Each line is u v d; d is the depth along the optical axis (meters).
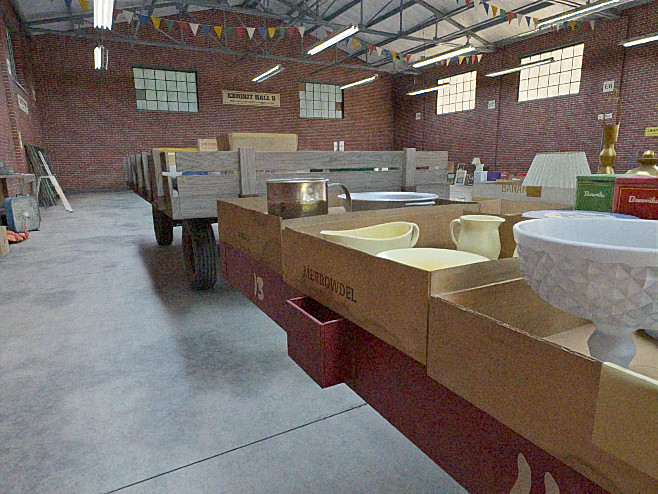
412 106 20.517
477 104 17.069
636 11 11.852
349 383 0.541
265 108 18.432
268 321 2.602
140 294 3.186
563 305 0.285
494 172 15.440
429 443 0.409
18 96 10.411
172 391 1.813
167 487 1.273
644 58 11.808
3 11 10.040
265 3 16.891
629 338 0.304
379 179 2.970
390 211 0.765
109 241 5.447
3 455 1.425
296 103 19.083
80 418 1.628
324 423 1.575
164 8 15.060
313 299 0.598
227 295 3.131
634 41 10.564
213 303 2.955
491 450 0.340
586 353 0.389
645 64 11.807
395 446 1.442
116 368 2.026
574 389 0.241
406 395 0.434
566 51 13.846
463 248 0.690
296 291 0.663
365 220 0.711
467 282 0.385
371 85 20.824
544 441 0.263
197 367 2.025
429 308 0.367
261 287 0.816
